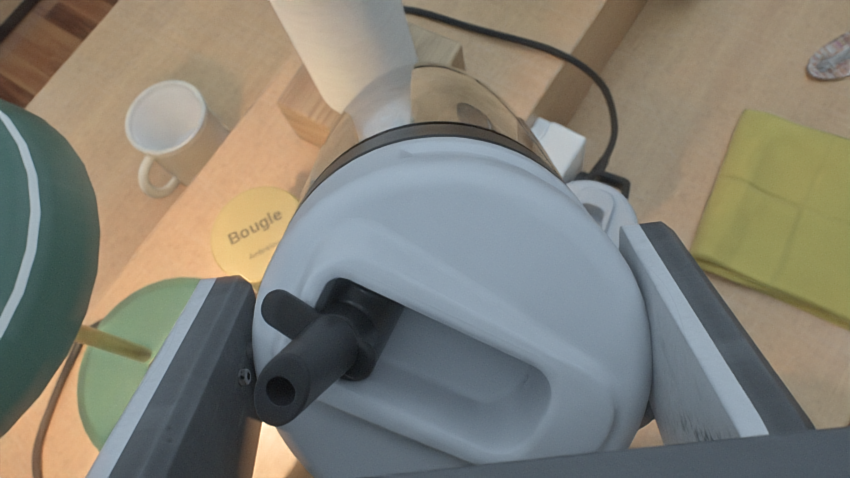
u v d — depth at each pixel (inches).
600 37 25.44
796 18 28.04
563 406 4.30
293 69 24.54
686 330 3.65
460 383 5.00
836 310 23.59
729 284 24.83
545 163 5.60
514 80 23.09
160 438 3.49
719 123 26.98
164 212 29.24
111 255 28.90
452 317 4.18
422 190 4.20
